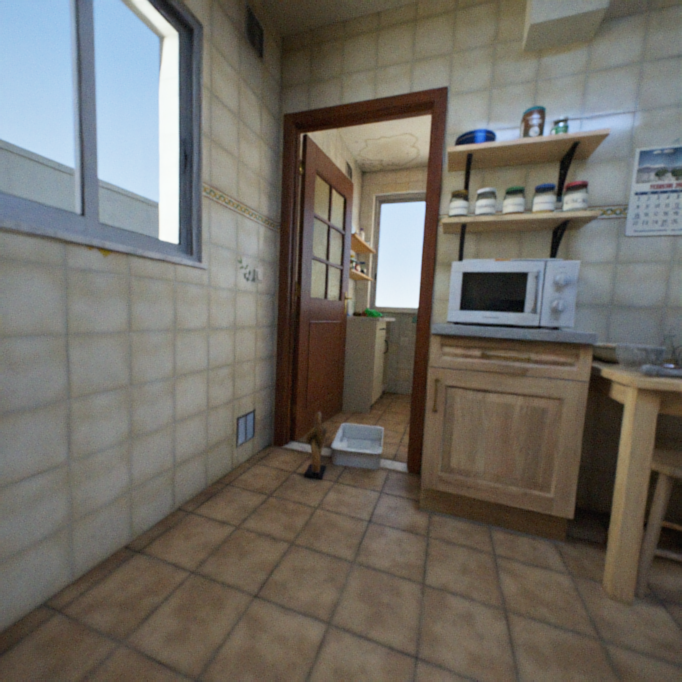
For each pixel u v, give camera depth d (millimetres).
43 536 957
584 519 1513
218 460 1681
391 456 2076
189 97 1402
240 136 1657
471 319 1356
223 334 1644
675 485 1485
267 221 1948
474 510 1434
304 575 1111
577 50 1495
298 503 1522
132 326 1170
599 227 1511
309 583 1079
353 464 1904
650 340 1478
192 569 1115
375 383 3016
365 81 1813
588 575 1179
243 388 1842
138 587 1036
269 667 824
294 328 2393
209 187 1478
